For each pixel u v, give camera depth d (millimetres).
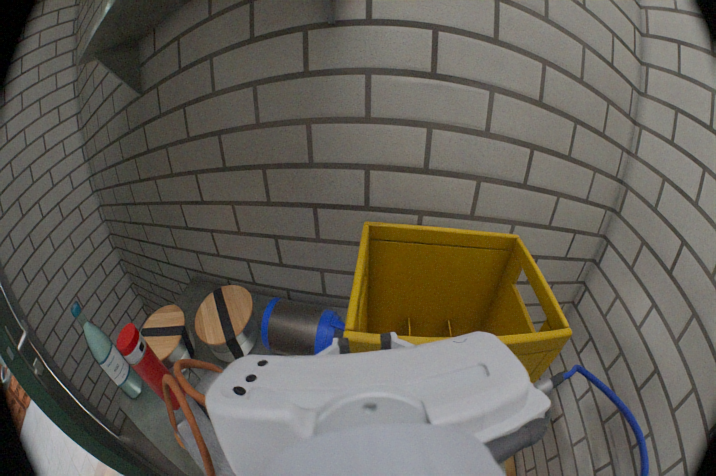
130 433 563
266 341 461
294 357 143
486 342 133
